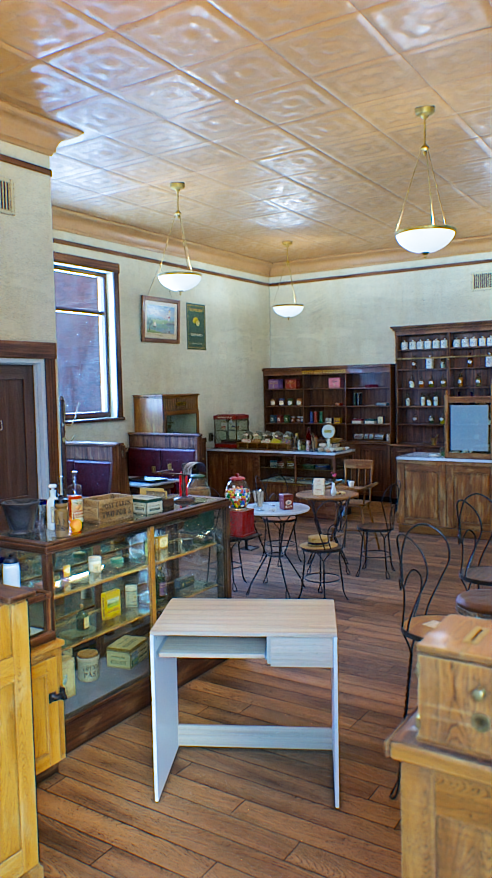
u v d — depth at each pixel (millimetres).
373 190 7529
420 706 1430
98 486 7482
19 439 5528
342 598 6087
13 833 2518
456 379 10501
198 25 4004
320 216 8625
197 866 2722
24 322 5431
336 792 3069
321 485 6897
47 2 3733
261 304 11931
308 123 5559
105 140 5820
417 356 10792
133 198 7604
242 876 2661
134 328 9306
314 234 9644
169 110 5231
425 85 4878
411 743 1443
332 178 7030
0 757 2465
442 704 1405
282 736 3565
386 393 11102
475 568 4116
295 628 3099
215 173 6800
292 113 5338
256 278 11784
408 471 8640
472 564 7125
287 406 11798
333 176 6981
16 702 2509
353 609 5784
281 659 3051
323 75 4693
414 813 1450
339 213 8508
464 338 10397
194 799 3165
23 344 5395
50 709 3302
